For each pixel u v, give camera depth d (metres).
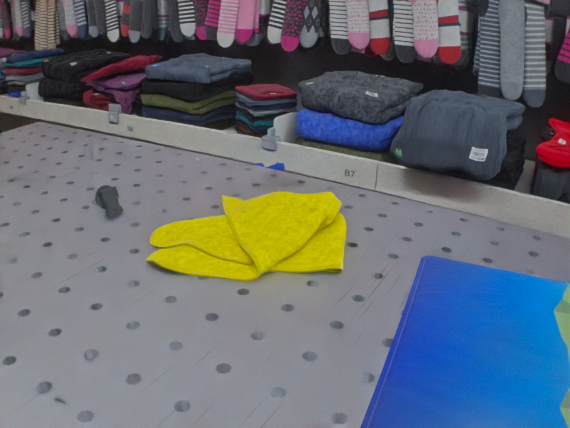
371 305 0.471
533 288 0.497
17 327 0.418
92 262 0.530
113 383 0.364
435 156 1.040
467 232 0.620
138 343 0.410
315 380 0.377
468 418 0.337
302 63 1.739
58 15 2.184
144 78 1.674
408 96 1.300
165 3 1.808
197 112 1.500
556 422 0.327
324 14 1.483
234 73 1.631
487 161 0.984
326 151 1.252
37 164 0.832
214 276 0.509
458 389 0.365
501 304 0.471
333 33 1.452
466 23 1.277
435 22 1.230
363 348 0.413
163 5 1.803
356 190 0.743
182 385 0.367
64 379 0.364
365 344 0.417
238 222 0.587
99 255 0.545
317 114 1.292
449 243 0.591
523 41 1.168
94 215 0.642
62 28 2.085
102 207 0.636
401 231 0.619
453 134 1.010
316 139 1.294
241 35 1.617
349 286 0.501
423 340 0.421
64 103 1.832
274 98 1.415
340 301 0.476
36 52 1.998
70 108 1.731
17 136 1.005
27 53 1.972
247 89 1.468
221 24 1.626
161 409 0.343
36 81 2.008
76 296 0.469
